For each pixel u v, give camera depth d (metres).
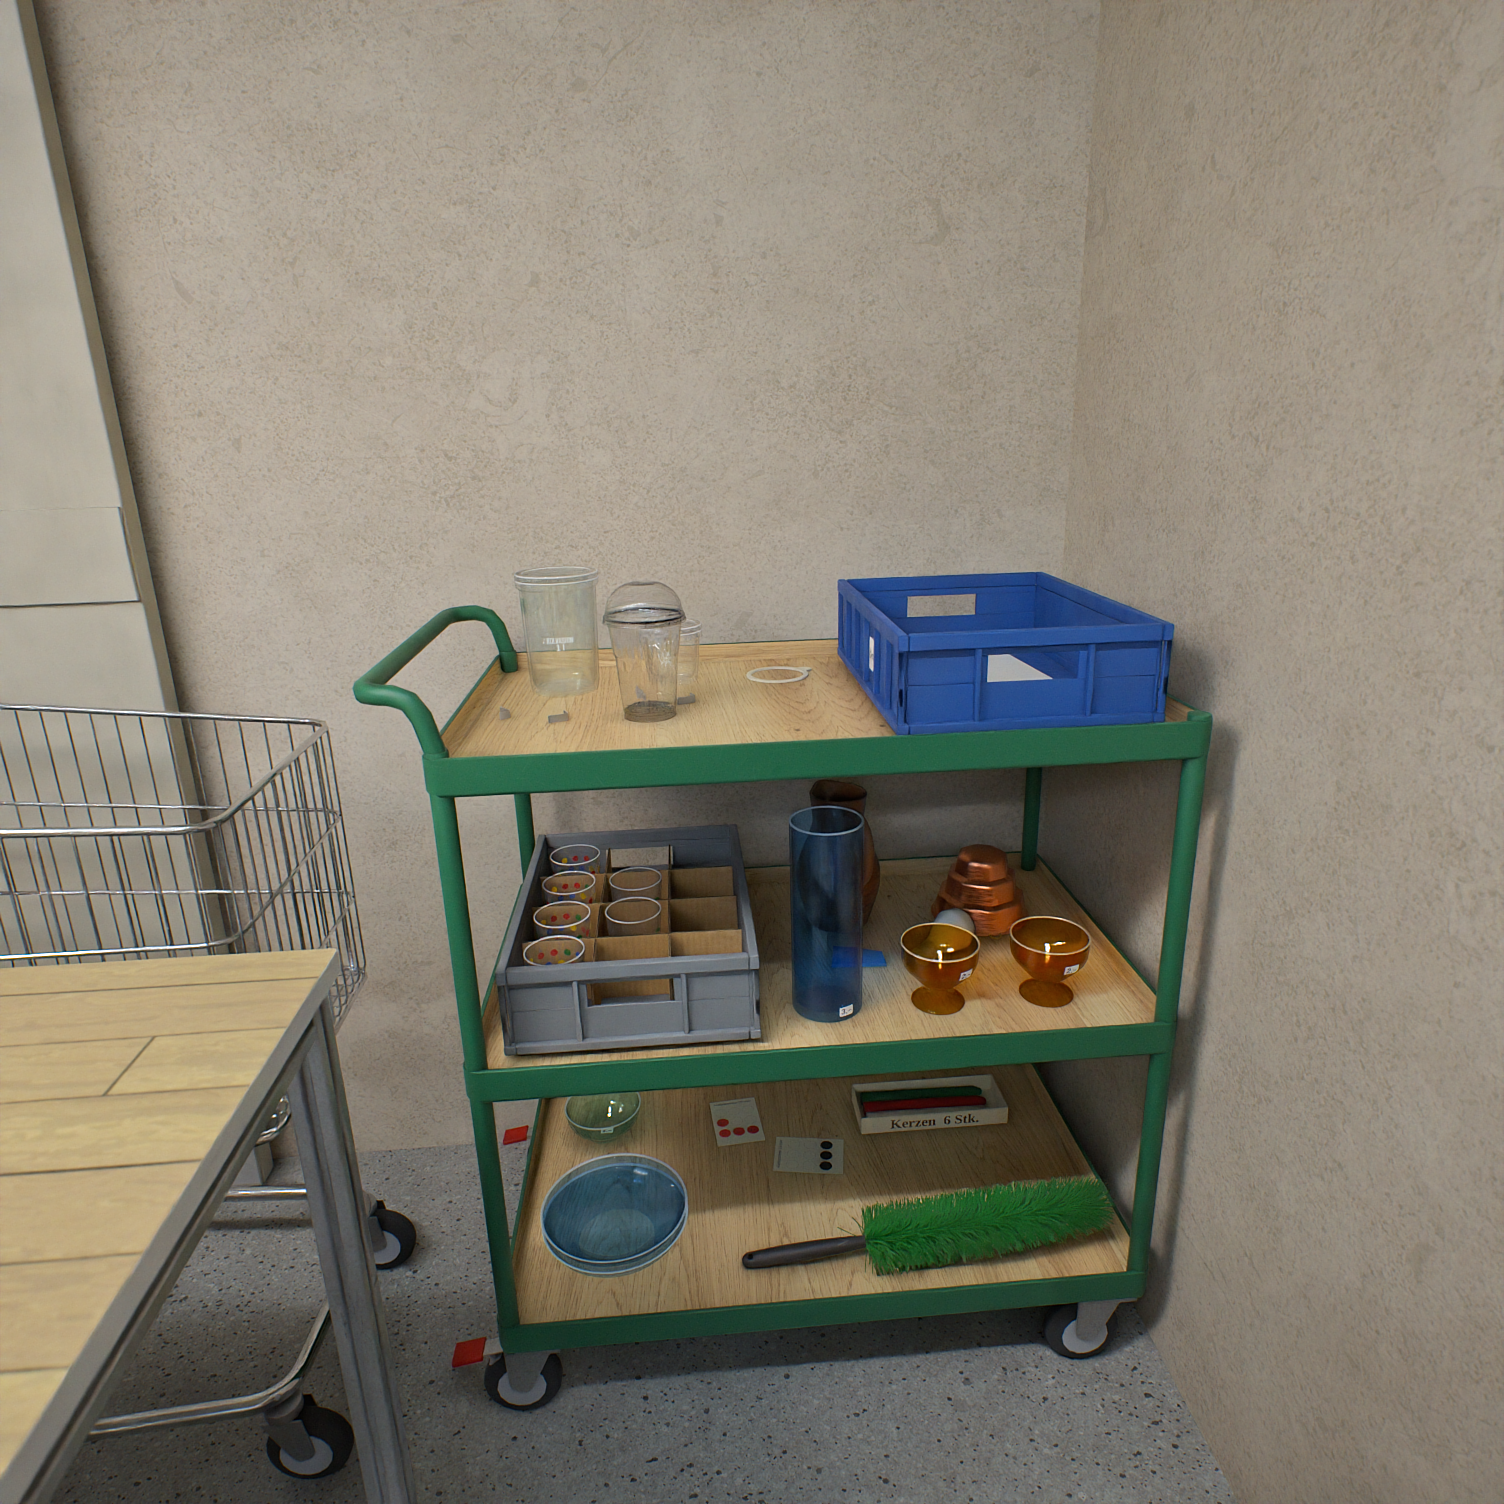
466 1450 1.256
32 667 1.413
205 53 1.276
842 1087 1.680
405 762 1.575
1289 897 1.013
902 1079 1.696
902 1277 1.306
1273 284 0.990
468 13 1.285
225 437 1.413
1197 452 1.148
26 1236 0.545
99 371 1.320
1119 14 1.286
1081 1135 1.603
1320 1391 1.002
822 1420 1.281
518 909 1.273
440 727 1.563
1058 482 1.525
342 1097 0.863
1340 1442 0.974
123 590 1.384
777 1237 1.376
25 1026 0.741
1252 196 1.018
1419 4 0.785
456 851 1.035
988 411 1.485
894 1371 1.345
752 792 1.637
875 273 1.416
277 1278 1.520
